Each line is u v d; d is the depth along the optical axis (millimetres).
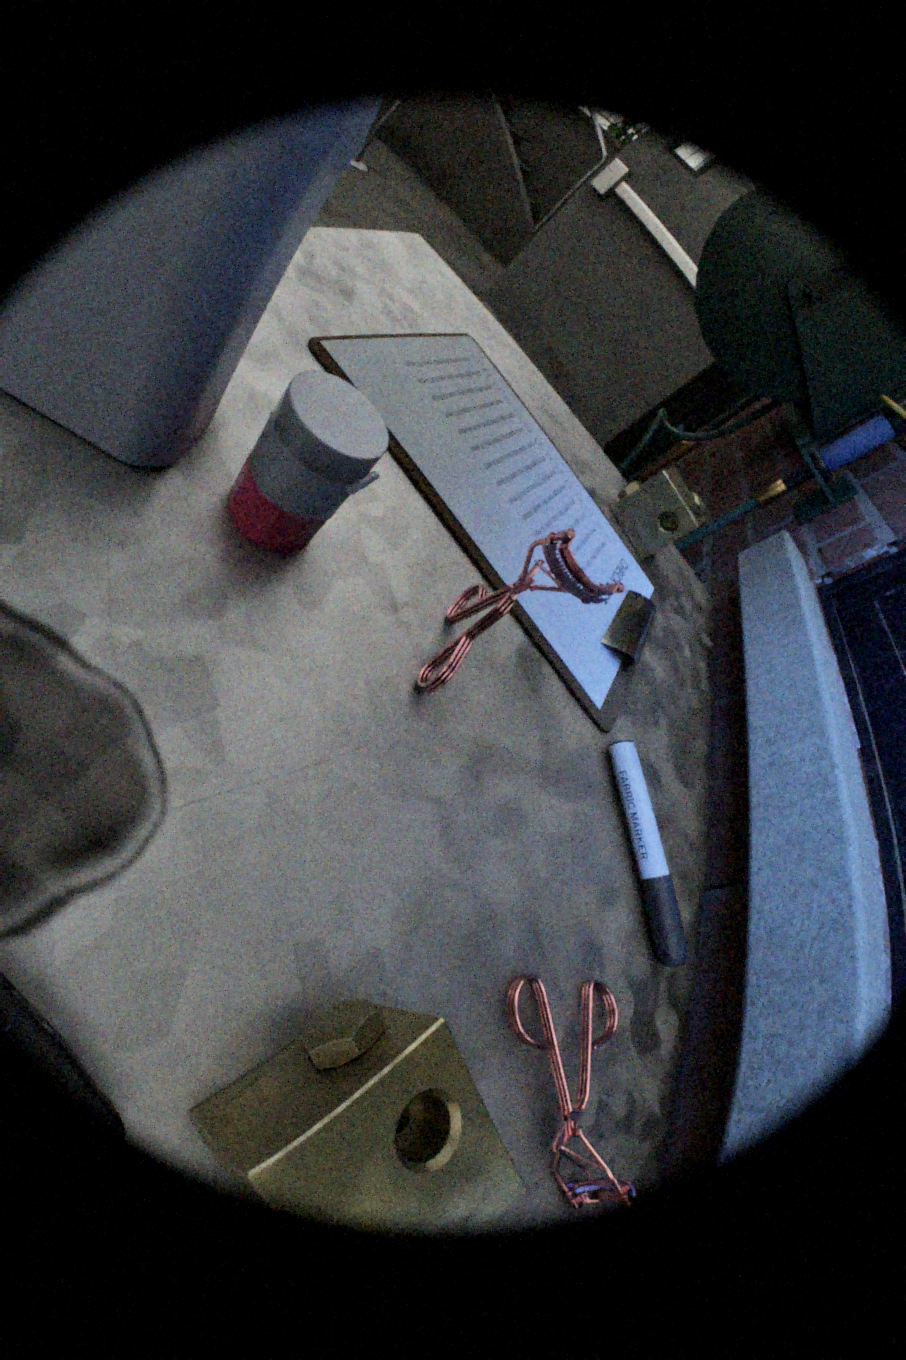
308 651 211
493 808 243
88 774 142
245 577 205
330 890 177
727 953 315
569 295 2042
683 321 1879
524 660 307
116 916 133
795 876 277
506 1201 117
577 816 282
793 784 325
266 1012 147
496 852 234
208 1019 137
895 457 577
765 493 659
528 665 308
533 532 369
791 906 265
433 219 3161
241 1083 131
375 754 212
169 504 194
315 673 209
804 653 407
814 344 690
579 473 488
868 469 608
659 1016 261
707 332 760
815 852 278
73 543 164
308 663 208
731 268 688
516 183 3289
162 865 146
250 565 208
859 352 665
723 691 522
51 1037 98
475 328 474
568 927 244
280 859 170
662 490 467
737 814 395
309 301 312
